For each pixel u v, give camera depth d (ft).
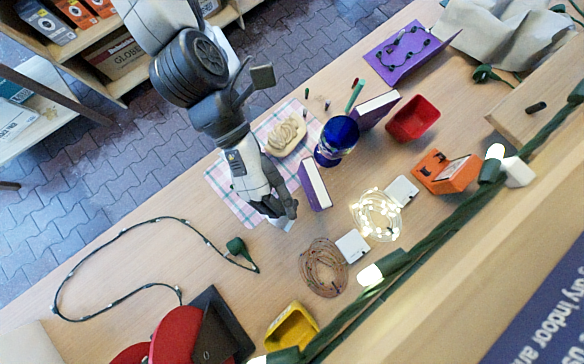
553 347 0.189
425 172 1.633
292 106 1.837
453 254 0.271
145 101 5.086
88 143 4.895
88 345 1.507
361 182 1.718
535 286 0.238
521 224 0.251
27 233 4.524
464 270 0.245
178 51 0.734
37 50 3.255
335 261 1.605
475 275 0.241
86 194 4.674
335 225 1.655
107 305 1.555
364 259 1.607
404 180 1.650
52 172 4.771
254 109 4.869
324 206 1.219
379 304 1.495
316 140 1.778
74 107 4.116
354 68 1.912
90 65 4.791
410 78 1.891
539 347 0.196
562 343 0.187
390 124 1.680
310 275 1.549
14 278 4.356
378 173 1.731
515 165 0.285
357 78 1.737
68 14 3.340
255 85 0.730
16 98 4.171
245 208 1.675
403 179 1.652
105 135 4.931
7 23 3.022
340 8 5.566
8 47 5.385
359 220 1.623
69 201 4.646
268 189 0.995
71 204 4.633
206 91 0.842
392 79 1.879
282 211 1.066
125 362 1.147
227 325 1.492
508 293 0.237
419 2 2.043
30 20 3.099
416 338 0.229
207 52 0.805
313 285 1.574
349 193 1.701
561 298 0.212
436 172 1.677
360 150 1.768
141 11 0.722
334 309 1.544
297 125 1.672
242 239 1.638
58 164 4.804
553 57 1.545
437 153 1.674
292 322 1.517
